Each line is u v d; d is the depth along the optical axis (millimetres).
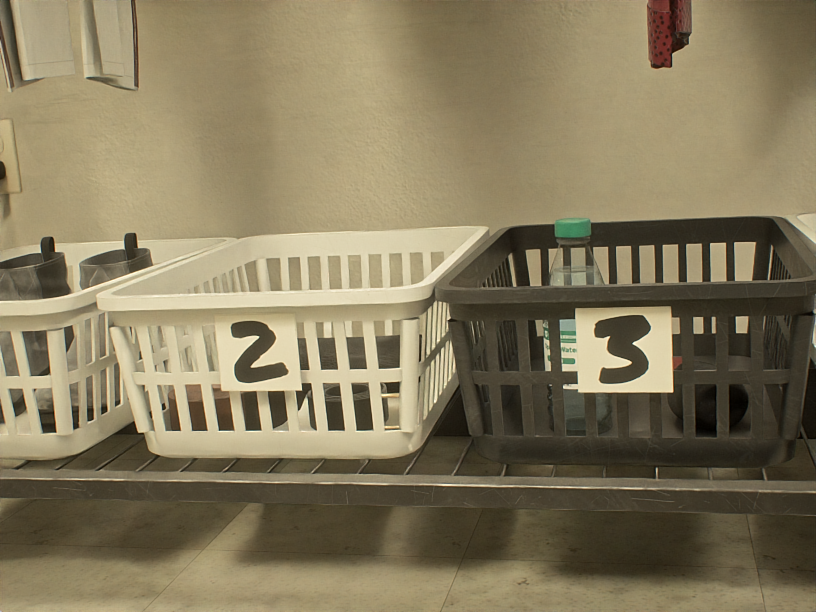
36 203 1685
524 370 958
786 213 1434
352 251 1429
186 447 1069
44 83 1642
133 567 1214
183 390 1051
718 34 1410
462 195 1529
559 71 1465
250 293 1001
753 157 1430
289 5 1532
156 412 1064
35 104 1653
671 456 951
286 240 1447
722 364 915
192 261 1258
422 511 1318
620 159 1469
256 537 1274
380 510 1331
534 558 1164
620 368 931
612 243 1340
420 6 1490
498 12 1468
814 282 876
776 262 1198
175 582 1167
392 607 1074
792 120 1410
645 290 903
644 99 1447
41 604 1138
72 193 1668
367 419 1103
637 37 1434
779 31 1393
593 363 935
